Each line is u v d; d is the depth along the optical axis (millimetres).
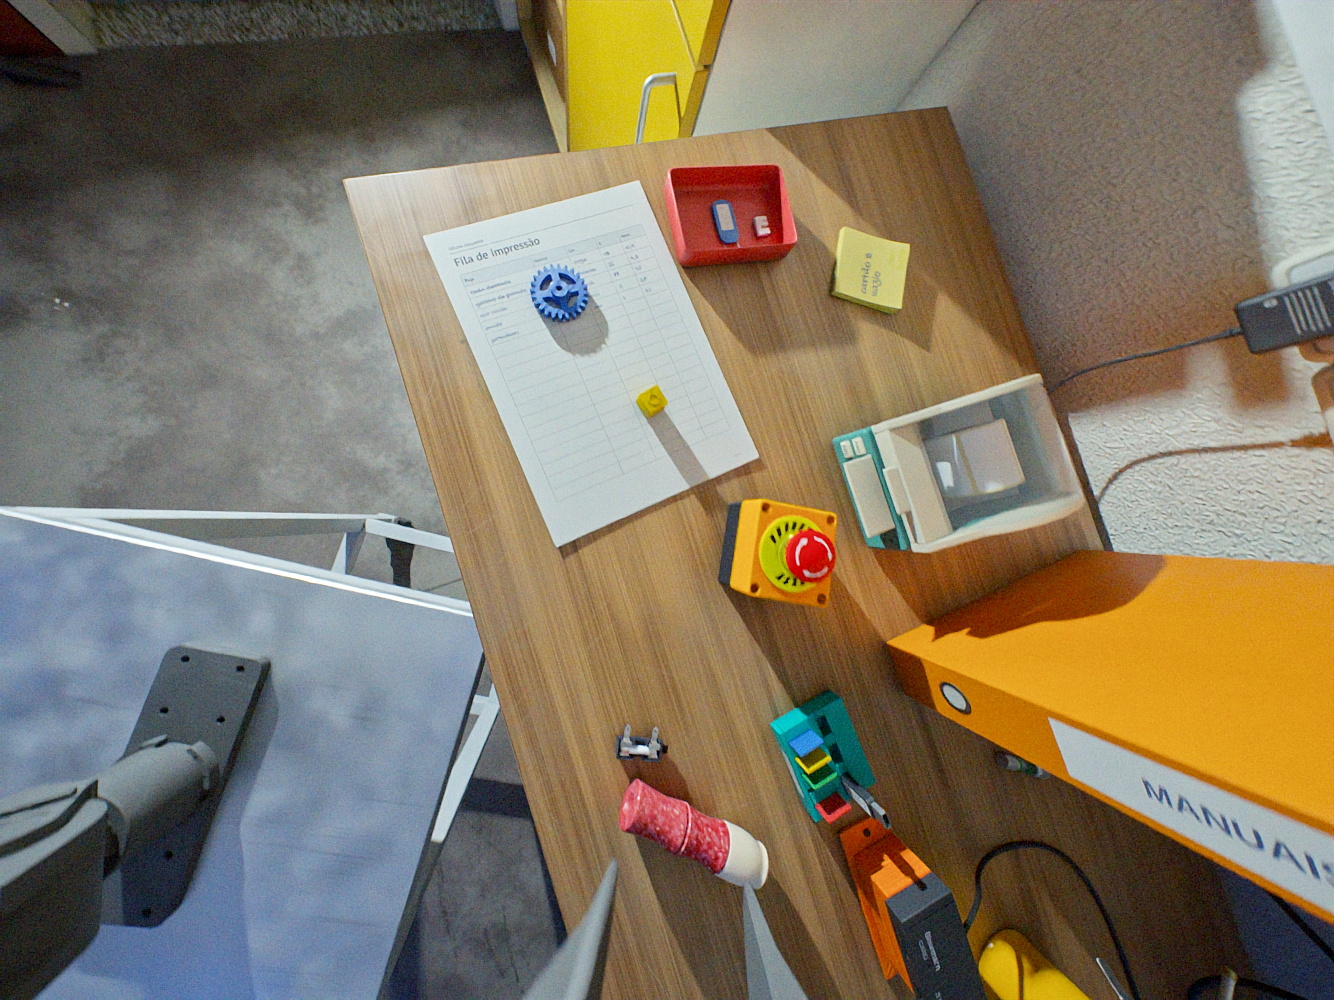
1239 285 327
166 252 942
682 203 380
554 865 311
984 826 383
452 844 941
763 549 298
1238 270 326
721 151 397
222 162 982
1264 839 175
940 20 432
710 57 397
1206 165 326
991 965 361
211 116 987
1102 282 402
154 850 291
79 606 304
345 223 1022
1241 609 277
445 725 342
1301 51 269
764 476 373
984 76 442
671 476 355
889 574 389
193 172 968
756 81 435
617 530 343
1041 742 261
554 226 356
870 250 410
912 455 325
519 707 316
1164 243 358
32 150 911
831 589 376
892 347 413
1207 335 350
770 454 377
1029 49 403
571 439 342
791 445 382
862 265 407
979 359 433
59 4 884
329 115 1039
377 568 964
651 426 356
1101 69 363
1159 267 364
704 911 328
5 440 854
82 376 890
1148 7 330
